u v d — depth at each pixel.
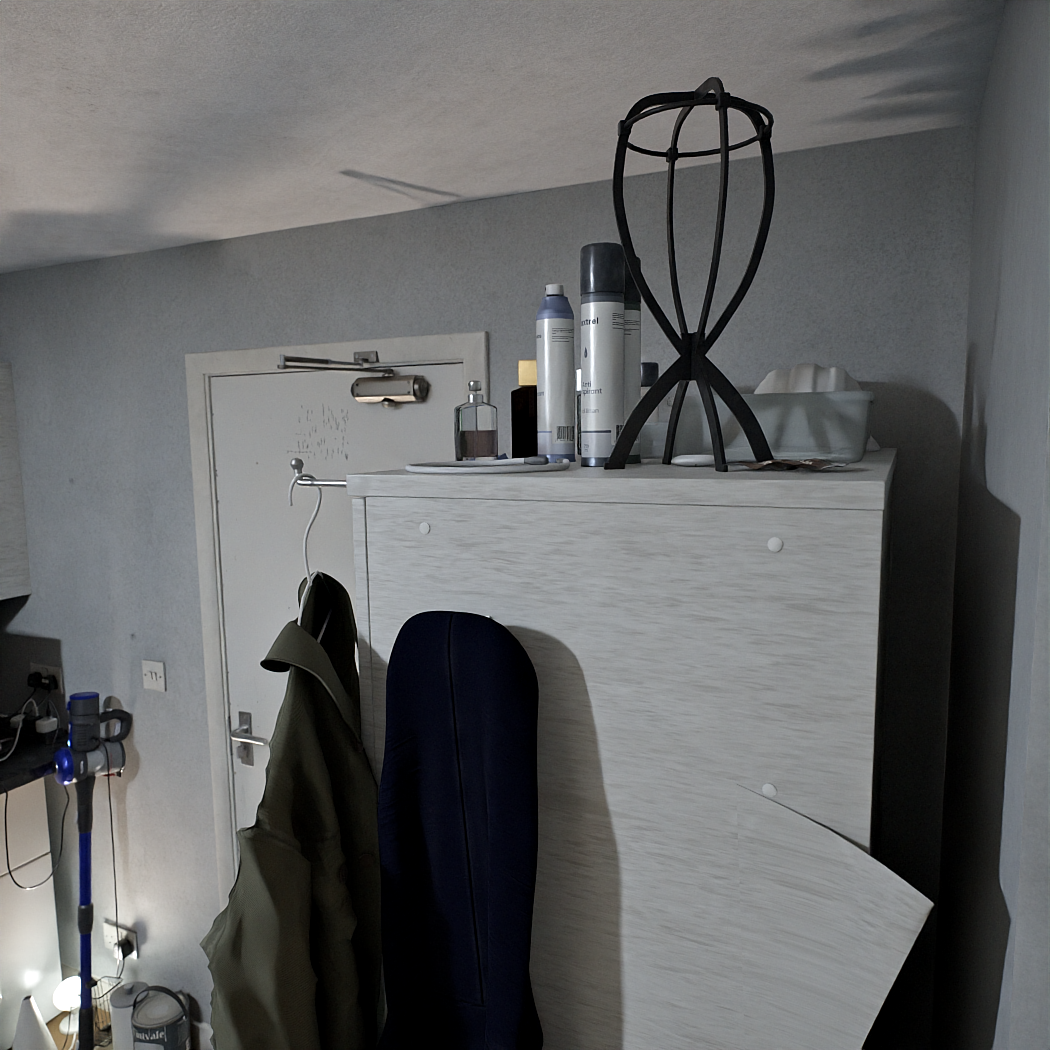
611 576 0.711
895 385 1.420
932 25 0.995
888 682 1.481
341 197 1.690
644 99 0.793
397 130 1.317
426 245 1.791
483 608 0.771
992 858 0.738
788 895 0.672
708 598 0.676
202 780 2.300
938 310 1.379
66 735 2.484
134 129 1.295
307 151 1.409
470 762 0.741
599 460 0.889
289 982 0.726
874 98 1.217
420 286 1.809
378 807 0.771
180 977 2.441
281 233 1.959
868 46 1.048
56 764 2.239
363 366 1.901
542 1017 0.796
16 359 2.440
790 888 0.671
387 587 0.817
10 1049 2.441
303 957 0.739
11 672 2.631
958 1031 0.991
